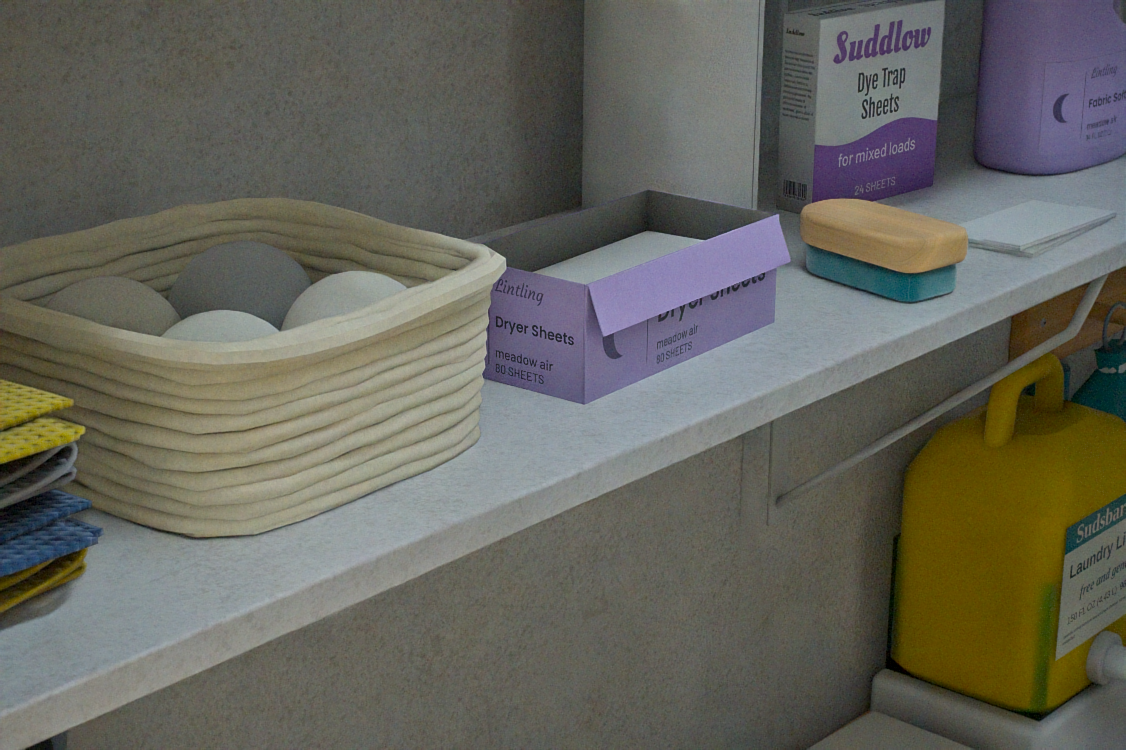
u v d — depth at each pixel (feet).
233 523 2.999
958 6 5.721
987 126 5.017
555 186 4.641
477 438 3.355
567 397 3.547
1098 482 5.651
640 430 3.424
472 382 3.305
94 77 3.672
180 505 2.995
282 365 2.949
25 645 2.697
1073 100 4.949
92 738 3.985
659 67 4.223
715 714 5.565
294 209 3.578
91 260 3.416
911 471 5.768
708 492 5.325
